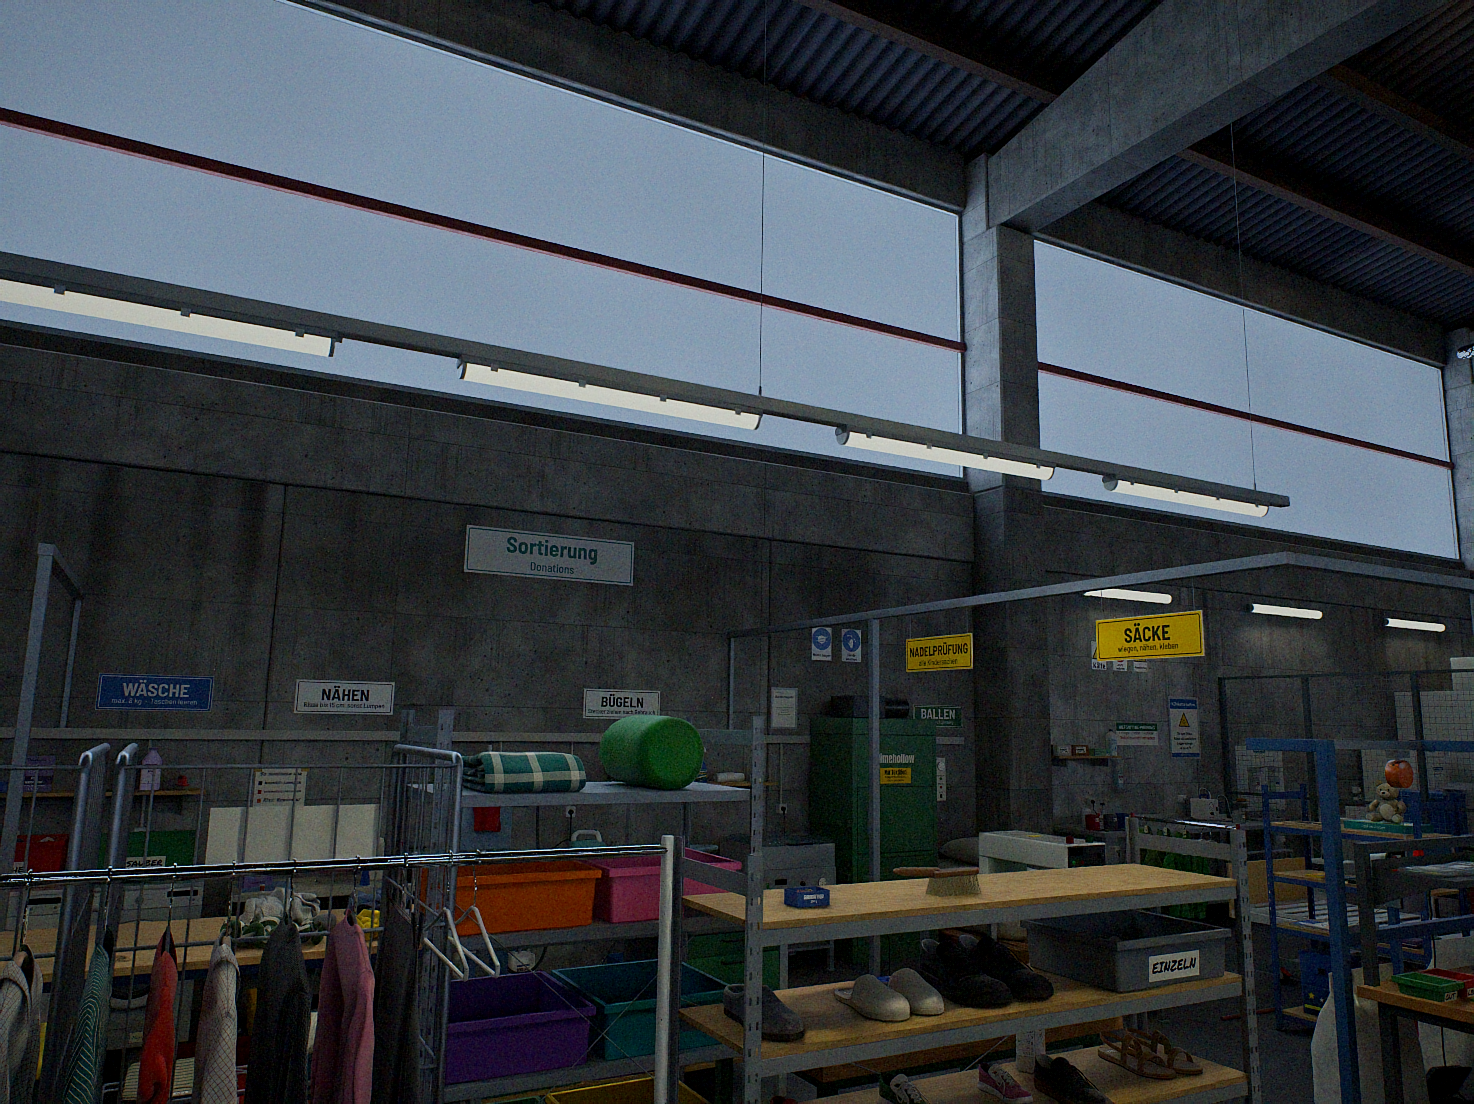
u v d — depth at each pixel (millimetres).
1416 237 12098
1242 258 12446
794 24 8703
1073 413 10823
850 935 2306
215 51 7155
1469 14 9066
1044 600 9486
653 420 8418
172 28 7039
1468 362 14211
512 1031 2706
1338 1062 4386
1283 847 10170
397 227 7607
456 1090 2602
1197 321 12044
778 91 9357
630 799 2929
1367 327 13582
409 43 7843
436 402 7486
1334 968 4039
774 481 8727
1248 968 2905
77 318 6533
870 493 9202
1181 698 10847
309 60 7460
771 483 8710
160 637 6418
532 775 2834
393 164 7657
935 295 10104
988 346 9815
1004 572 9327
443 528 7358
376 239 7520
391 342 3698
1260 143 10563
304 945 4091
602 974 3279
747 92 9186
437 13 7864
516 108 8202
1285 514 12362
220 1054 1621
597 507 7915
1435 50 9462
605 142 8551
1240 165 10558
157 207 6844
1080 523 10439
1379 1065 4328
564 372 3983
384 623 7075
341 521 7029
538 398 7961
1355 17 6964
